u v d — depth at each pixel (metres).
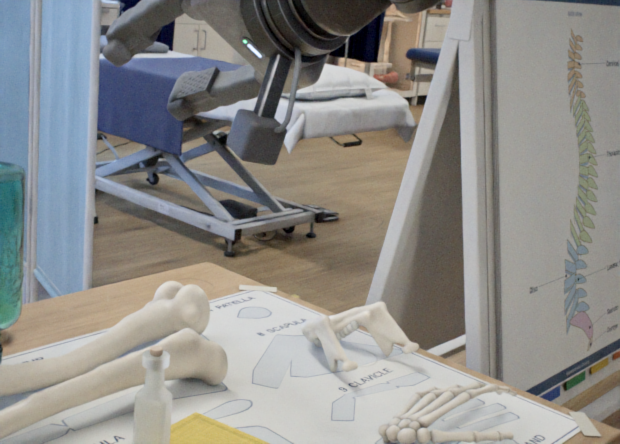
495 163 1.161
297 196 5.124
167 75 4.026
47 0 2.607
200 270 1.359
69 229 2.532
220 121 3.916
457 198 1.344
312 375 1.052
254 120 0.518
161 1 0.568
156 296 1.113
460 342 1.600
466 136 1.141
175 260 3.884
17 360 1.015
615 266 1.436
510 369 1.208
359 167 6.010
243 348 1.105
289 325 1.188
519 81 1.183
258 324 1.181
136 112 4.131
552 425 0.992
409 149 6.777
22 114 2.818
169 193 4.916
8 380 0.905
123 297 1.227
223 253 4.037
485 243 1.165
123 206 4.591
